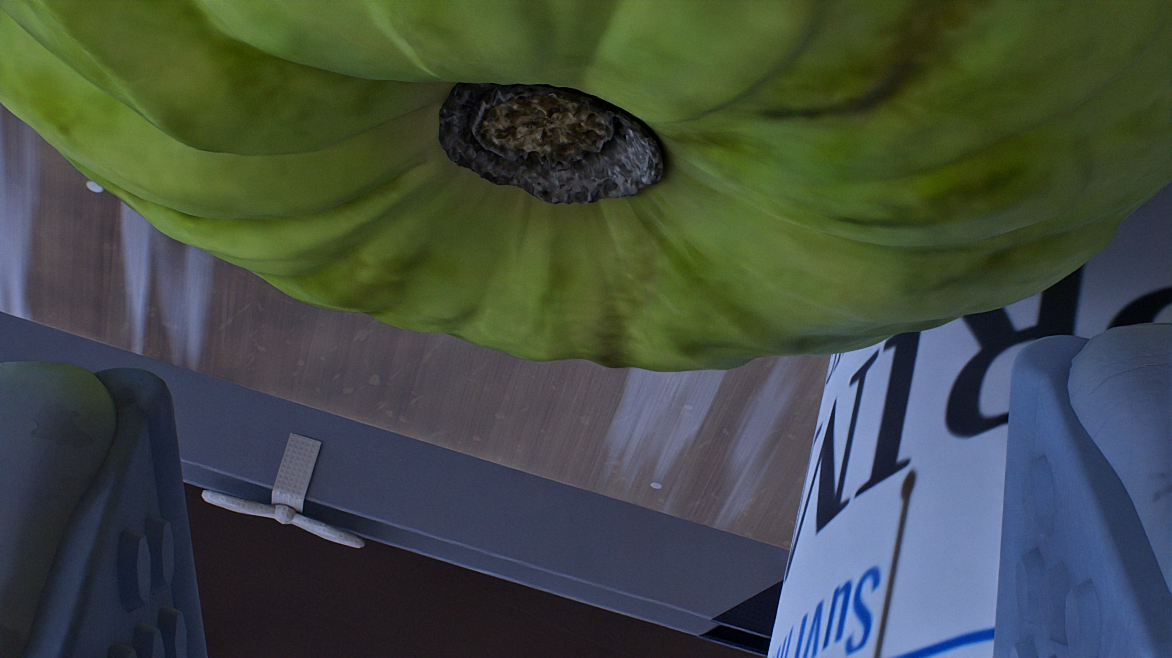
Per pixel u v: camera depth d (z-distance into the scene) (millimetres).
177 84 152
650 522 933
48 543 86
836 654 213
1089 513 87
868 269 164
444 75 146
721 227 165
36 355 916
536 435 338
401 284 176
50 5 147
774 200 158
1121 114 152
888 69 142
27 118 165
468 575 1103
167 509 97
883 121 146
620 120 163
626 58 141
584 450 338
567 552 924
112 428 93
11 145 307
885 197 153
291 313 325
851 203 154
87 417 92
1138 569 84
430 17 138
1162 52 149
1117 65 146
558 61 143
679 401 323
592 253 173
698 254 170
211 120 154
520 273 175
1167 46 148
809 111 145
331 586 1087
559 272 174
